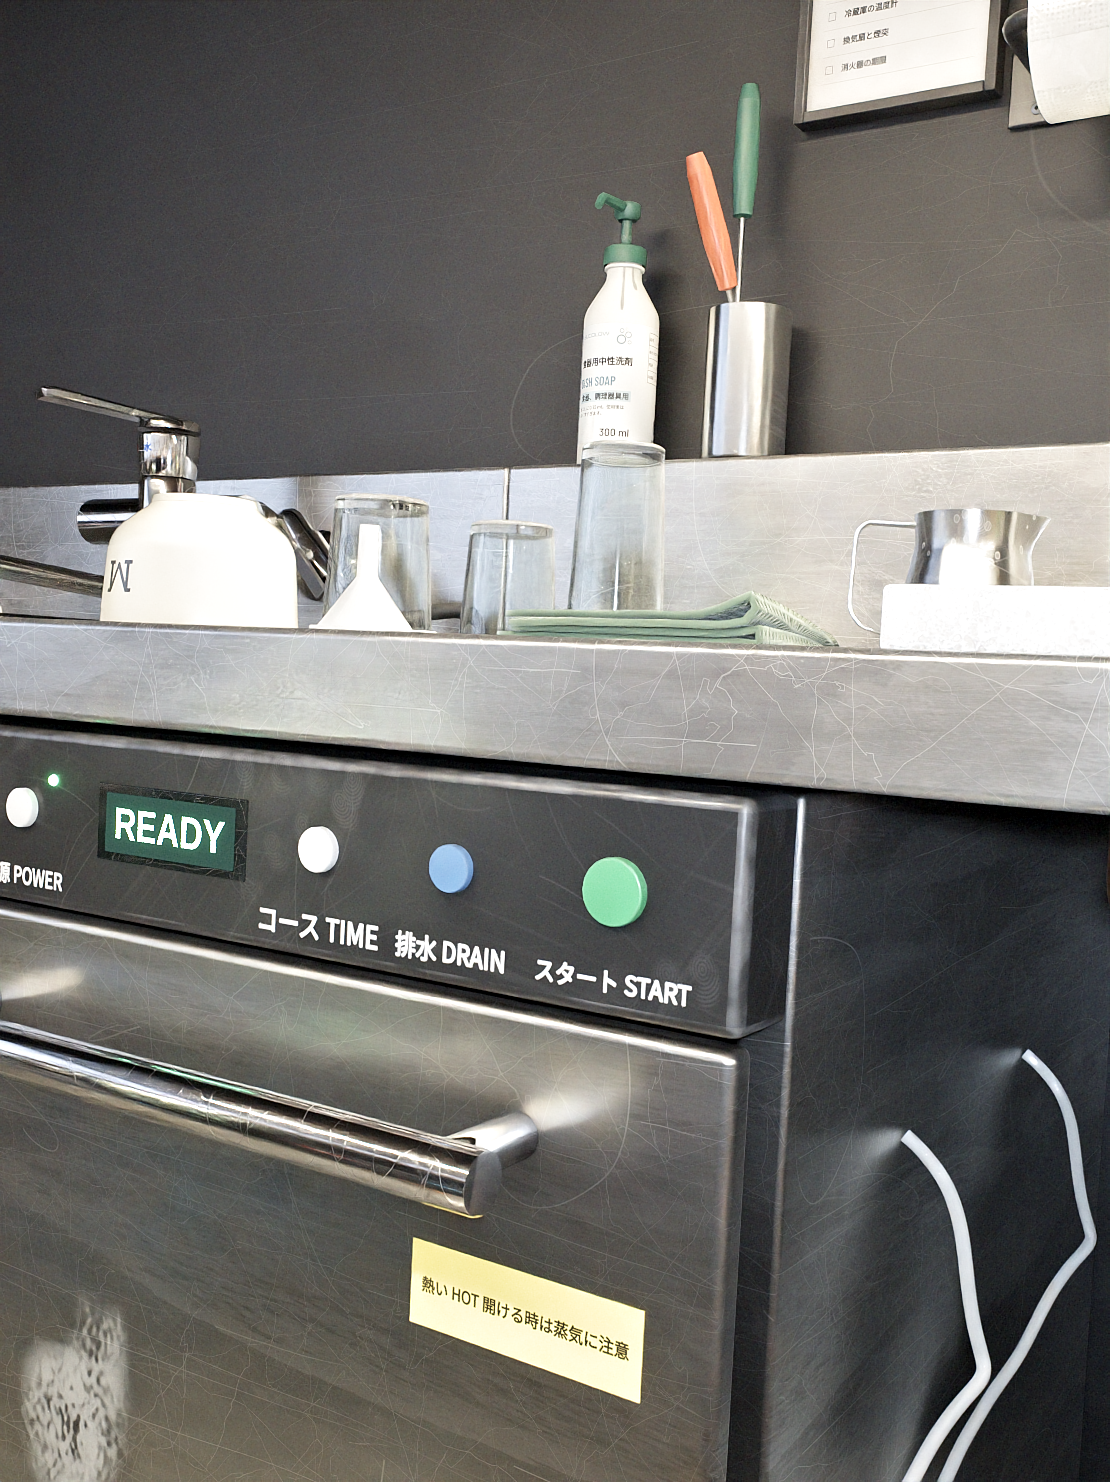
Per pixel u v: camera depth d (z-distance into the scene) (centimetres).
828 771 45.7
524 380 123.6
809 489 102.4
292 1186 58.9
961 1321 71.7
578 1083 51.4
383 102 131.2
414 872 55.2
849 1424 59.3
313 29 135.5
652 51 116.4
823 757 45.8
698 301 114.6
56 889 66.4
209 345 143.6
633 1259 50.4
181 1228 62.4
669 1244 49.6
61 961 66.3
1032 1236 82.3
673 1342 49.6
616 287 112.3
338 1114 50.6
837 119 106.8
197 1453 62.1
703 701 48.0
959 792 43.5
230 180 141.6
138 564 74.2
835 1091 55.4
